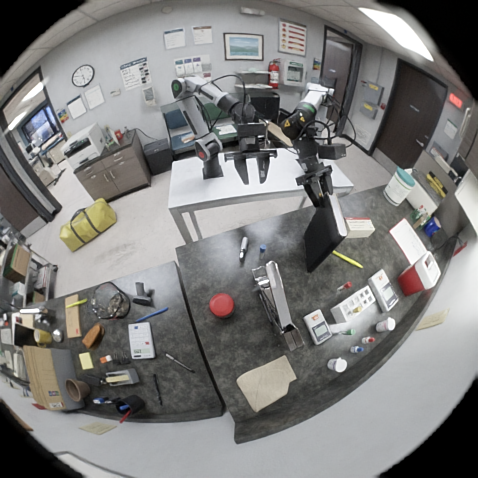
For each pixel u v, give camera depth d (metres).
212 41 1.060
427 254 0.329
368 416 0.110
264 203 1.866
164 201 1.955
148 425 0.294
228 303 0.405
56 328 0.492
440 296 0.256
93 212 1.560
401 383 0.128
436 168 0.487
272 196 0.683
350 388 0.229
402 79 0.862
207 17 0.714
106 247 1.646
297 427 0.190
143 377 0.461
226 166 0.756
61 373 0.327
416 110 1.040
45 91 0.568
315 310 0.436
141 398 0.408
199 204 0.650
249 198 0.673
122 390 0.415
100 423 0.222
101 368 0.455
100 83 1.015
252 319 0.437
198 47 1.103
